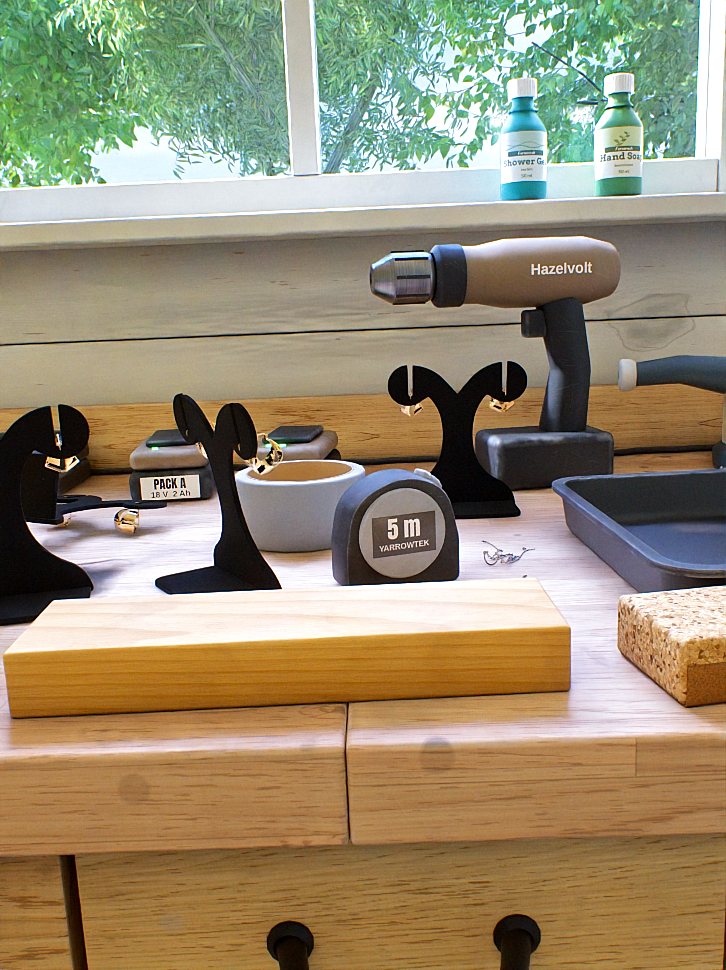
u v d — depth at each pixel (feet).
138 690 1.258
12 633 1.601
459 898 1.302
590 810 1.163
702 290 3.019
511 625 1.268
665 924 1.308
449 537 1.757
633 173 2.769
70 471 2.825
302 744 1.160
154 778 1.160
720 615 1.282
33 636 1.303
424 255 2.459
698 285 3.015
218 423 1.677
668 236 2.984
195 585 1.792
